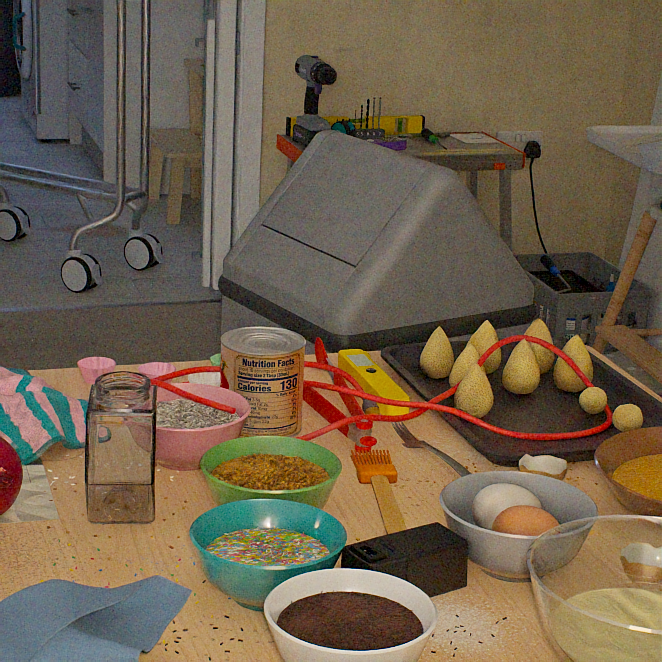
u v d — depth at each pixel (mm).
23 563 1182
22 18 6258
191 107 5438
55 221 5139
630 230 4269
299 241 2472
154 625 1096
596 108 4473
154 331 4081
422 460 1412
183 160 5114
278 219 2351
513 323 2304
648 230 3457
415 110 4309
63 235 4972
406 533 1167
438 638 1100
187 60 5388
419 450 1434
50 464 1364
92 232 5025
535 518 1167
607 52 4426
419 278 2183
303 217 2312
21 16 6228
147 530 1246
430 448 1415
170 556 1204
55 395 1407
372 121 4166
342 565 1145
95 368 1585
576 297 4002
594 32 4395
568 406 1560
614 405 1569
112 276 4553
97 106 5559
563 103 4437
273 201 2386
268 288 2279
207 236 4287
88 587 1099
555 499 1240
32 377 1419
